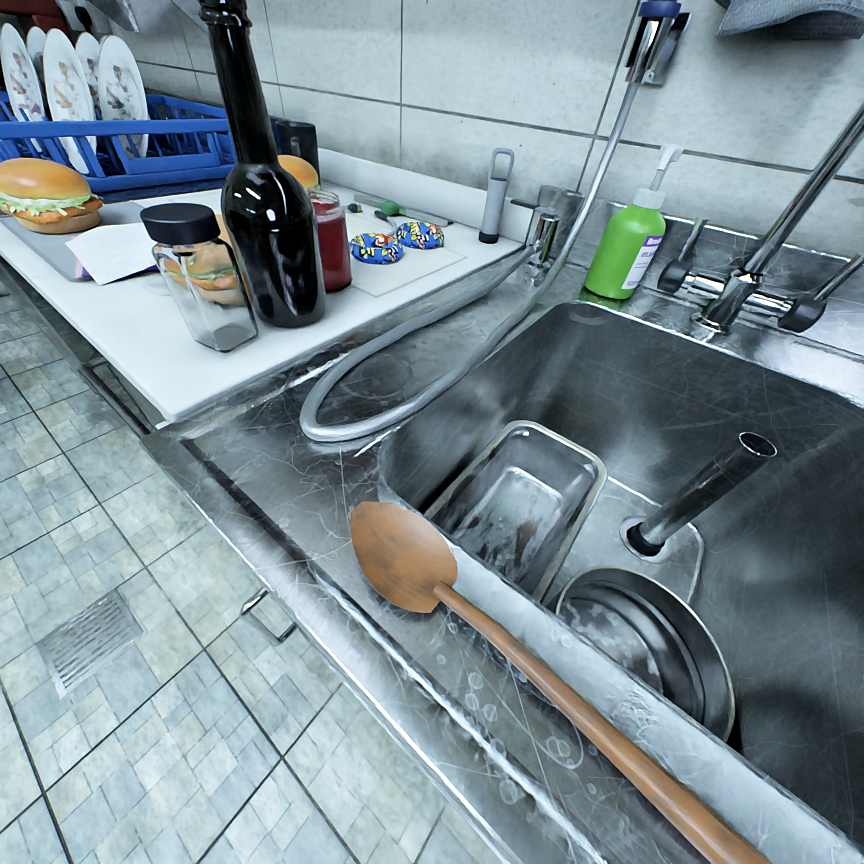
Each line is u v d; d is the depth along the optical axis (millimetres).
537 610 203
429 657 183
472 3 524
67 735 758
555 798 150
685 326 474
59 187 459
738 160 446
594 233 553
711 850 133
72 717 778
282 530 225
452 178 686
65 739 753
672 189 498
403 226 586
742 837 137
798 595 336
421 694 169
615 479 635
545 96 529
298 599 194
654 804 143
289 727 795
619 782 155
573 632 197
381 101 692
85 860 645
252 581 1008
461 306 453
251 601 391
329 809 713
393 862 672
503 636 173
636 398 535
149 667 851
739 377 440
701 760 163
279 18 730
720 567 482
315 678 862
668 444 541
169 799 705
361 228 620
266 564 206
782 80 393
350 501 244
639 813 149
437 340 400
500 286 518
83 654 859
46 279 408
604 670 185
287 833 686
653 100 463
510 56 530
